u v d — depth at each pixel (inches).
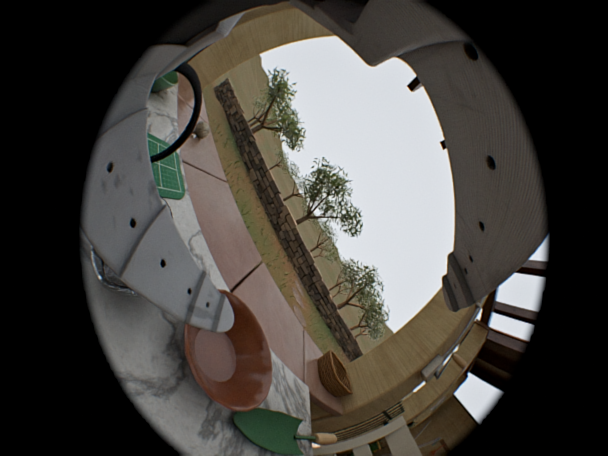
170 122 5.95
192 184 9.66
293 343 15.08
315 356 18.51
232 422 2.52
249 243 17.97
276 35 12.24
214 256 9.85
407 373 13.44
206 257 7.96
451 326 13.97
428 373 11.41
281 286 100.38
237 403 2.82
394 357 17.69
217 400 2.11
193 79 2.47
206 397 2.59
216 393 2.56
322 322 164.15
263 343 6.83
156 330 2.38
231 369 4.84
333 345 150.44
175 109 6.52
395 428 5.65
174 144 4.75
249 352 6.21
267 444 2.38
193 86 2.77
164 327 2.87
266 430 3.29
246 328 6.89
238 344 6.24
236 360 5.55
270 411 4.32
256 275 15.78
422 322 19.69
